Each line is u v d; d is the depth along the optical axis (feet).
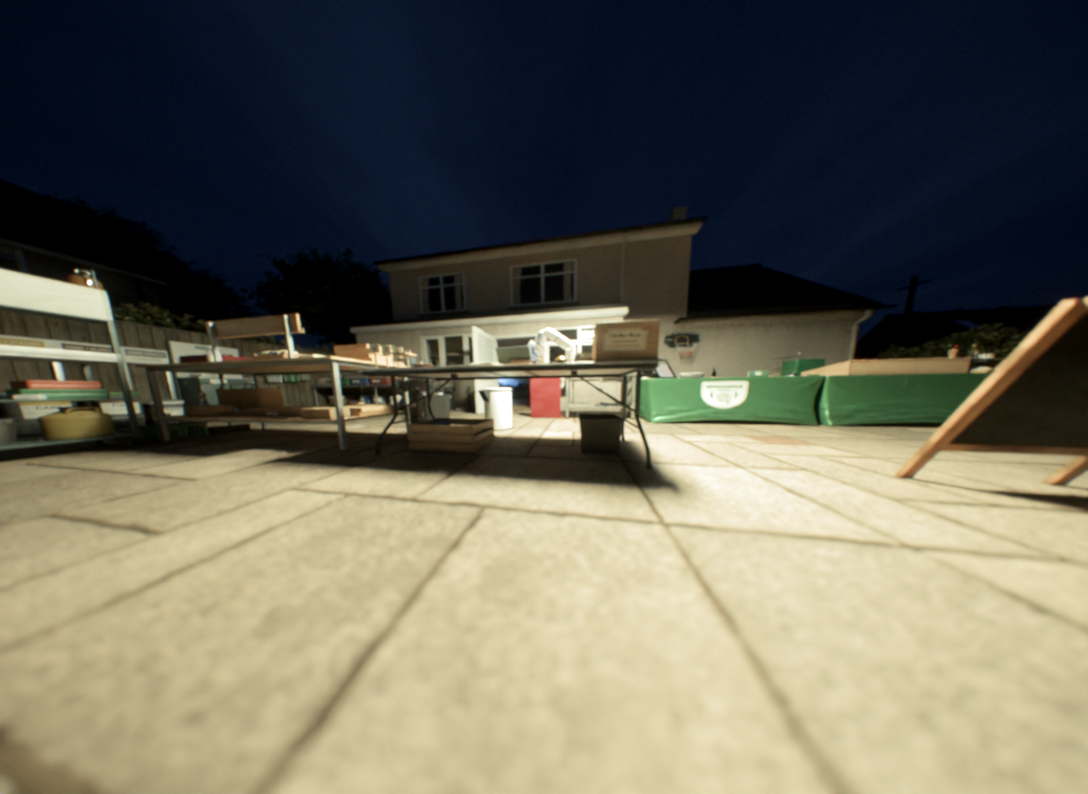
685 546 1.874
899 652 1.111
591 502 2.628
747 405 8.204
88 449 5.387
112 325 5.204
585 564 1.691
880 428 7.240
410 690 0.988
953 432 2.843
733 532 2.052
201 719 0.904
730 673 1.035
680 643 1.159
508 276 17.856
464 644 1.165
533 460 4.227
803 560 1.711
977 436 2.843
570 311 13.571
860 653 1.108
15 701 0.963
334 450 5.092
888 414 7.433
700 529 2.100
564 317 13.744
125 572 1.653
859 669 1.045
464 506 2.561
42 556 1.828
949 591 1.442
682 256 15.508
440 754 0.812
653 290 16.096
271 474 3.620
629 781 0.752
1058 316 2.190
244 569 1.674
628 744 0.831
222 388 7.444
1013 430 2.745
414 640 1.186
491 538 2.001
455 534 2.060
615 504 2.577
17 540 2.031
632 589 1.475
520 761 0.795
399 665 1.078
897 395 7.412
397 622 1.288
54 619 1.311
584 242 15.963
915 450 4.672
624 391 5.187
